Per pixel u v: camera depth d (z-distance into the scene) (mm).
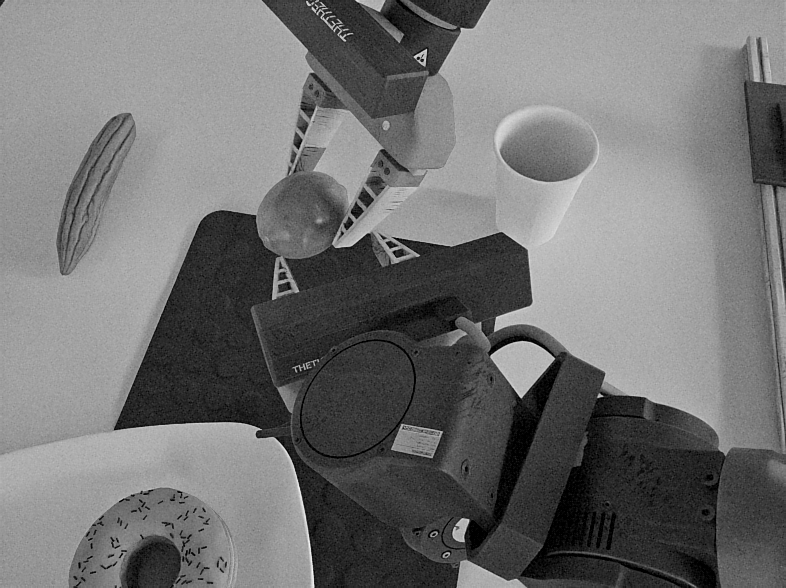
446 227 719
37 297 679
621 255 702
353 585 546
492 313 338
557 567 258
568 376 280
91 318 667
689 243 709
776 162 727
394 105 381
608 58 841
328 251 701
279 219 485
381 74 364
